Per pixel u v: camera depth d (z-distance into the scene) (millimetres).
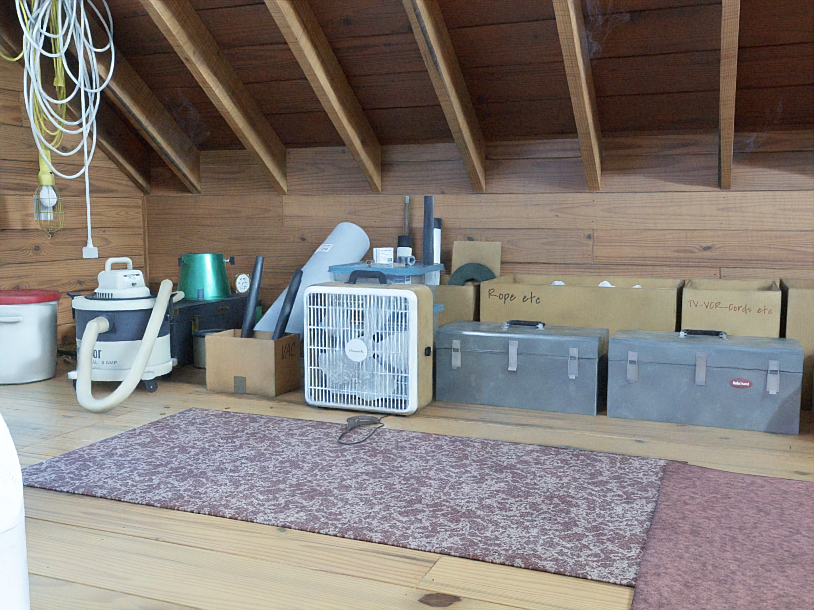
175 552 1437
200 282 3416
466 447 2056
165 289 2726
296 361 2758
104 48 3022
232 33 3053
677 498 1676
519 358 2470
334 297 2407
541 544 1457
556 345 2422
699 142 2982
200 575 1346
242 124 3300
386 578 1333
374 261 2740
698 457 2000
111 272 2730
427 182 3392
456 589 1296
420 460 1947
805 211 2876
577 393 2413
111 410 2465
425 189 3399
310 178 3597
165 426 2258
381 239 3499
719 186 2967
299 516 1589
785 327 2505
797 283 2840
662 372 2315
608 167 3111
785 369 2196
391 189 3457
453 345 2540
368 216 3511
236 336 2868
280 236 3686
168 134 3588
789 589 1291
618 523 1557
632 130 3037
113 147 3681
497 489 1744
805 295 2446
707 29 2563
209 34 3072
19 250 3283
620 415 2372
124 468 1889
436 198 3386
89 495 1721
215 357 2710
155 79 3401
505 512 1611
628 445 2099
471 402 2545
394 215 3465
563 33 2488
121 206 3812
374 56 2992
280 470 1871
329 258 3245
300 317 3039
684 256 3042
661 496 1688
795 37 2521
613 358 2362
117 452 2015
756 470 1902
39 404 2544
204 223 3833
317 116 3376
